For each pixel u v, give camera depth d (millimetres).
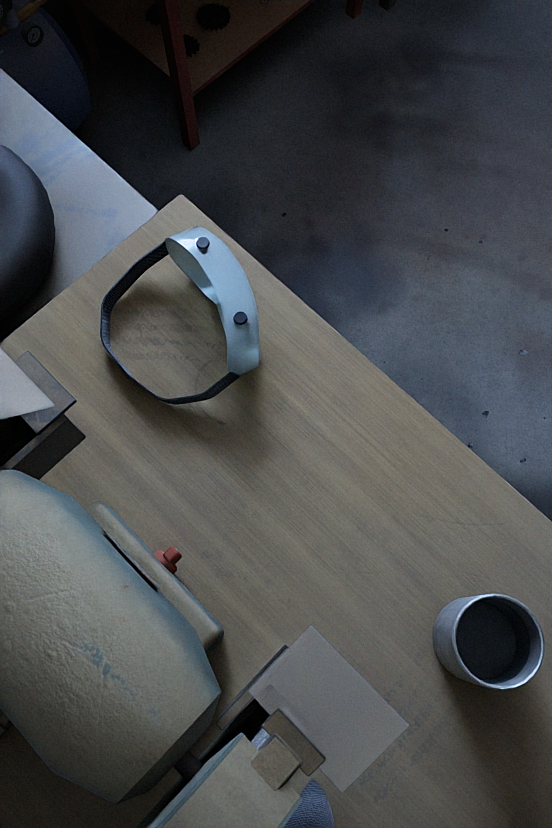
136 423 681
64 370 698
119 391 692
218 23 1757
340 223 1787
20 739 594
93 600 446
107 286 728
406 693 606
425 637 620
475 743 593
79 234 861
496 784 584
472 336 1690
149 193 1814
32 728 430
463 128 1879
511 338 1688
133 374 697
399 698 604
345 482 663
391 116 1891
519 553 643
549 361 1670
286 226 1784
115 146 1860
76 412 685
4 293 772
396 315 1707
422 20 1995
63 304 721
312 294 1724
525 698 605
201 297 724
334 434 678
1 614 435
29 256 780
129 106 1900
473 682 555
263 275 732
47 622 433
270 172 1835
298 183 1824
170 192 1815
